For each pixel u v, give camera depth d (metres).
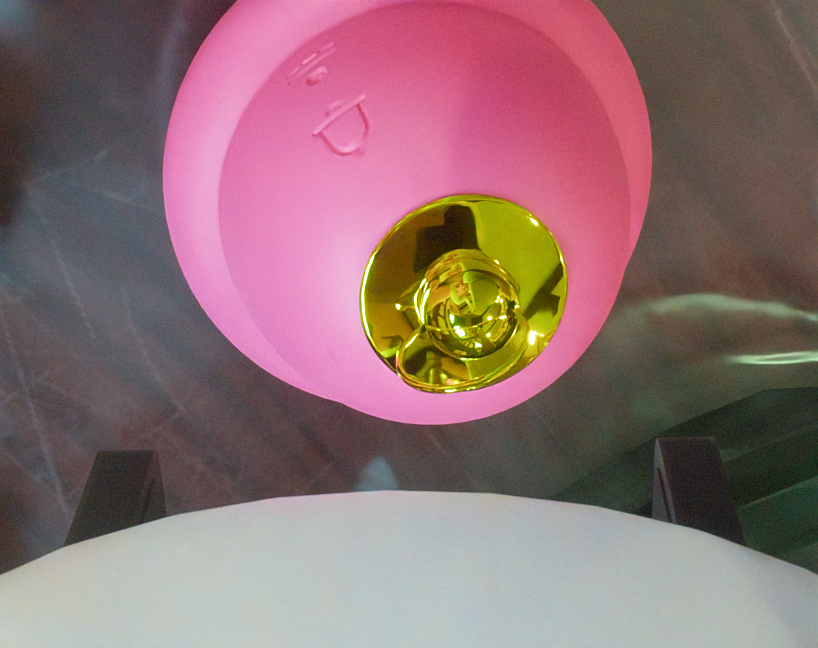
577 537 0.076
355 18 0.161
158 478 0.113
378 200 0.146
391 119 0.148
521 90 0.151
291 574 0.072
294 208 0.150
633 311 0.207
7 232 0.189
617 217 0.157
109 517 0.104
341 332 0.151
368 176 0.147
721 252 0.205
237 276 0.163
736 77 0.195
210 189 0.167
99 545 0.080
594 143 0.155
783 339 0.213
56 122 0.184
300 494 0.211
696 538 0.080
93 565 0.077
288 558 0.074
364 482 0.211
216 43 0.165
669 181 0.200
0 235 0.189
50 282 0.192
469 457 0.212
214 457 0.206
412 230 0.146
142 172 0.188
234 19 0.165
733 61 0.194
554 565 0.073
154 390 0.201
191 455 0.205
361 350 0.152
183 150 0.167
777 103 0.198
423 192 0.146
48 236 0.190
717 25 0.192
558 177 0.149
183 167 0.168
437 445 0.211
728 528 0.100
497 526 0.076
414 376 0.152
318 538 0.075
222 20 0.167
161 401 0.201
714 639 0.070
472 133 0.147
